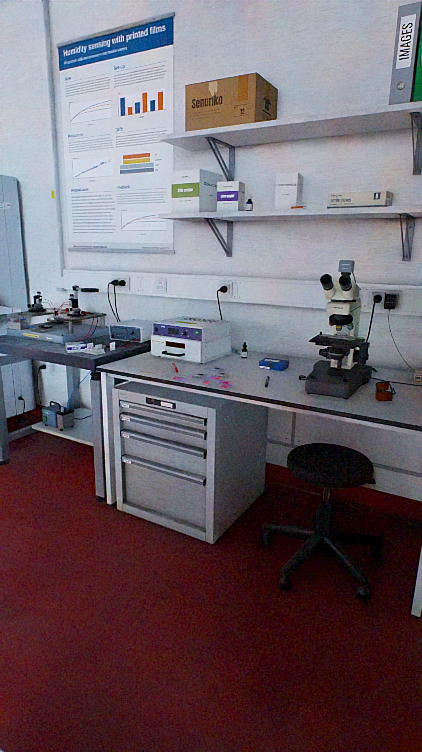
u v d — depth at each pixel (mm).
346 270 1795
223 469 2093
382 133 2048
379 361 2266
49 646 1564
